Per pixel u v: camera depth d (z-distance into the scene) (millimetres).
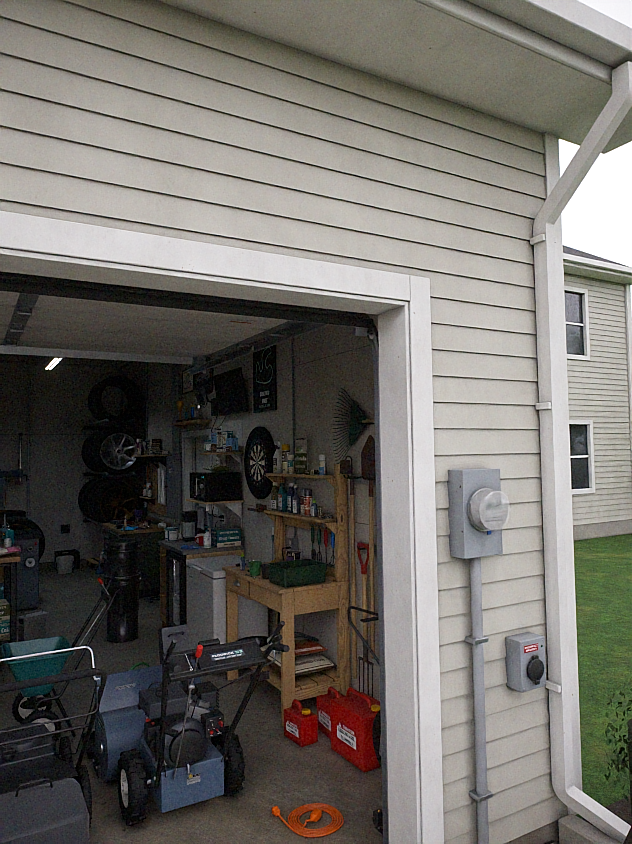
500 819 2750
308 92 2446
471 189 2851
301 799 3270
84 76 2032
